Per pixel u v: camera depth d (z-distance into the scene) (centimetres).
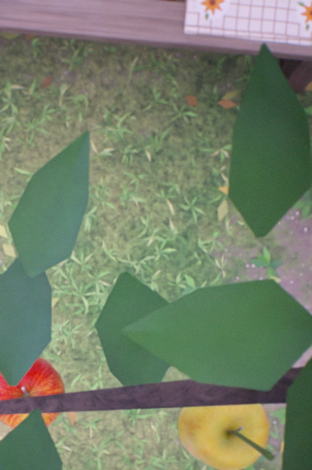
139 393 47.8
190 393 44.7
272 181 36.0
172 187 216.8
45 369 67.3
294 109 34.7
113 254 216.9
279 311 29.7
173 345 30.6
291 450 33.9
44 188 46.1
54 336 216.9
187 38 172.6
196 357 30.4
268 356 30.1
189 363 30.4
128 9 172.6
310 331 30.2
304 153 35.4
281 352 30.1
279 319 29.9
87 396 51.6
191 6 172.2
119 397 49.2
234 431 57.8
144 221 216.7
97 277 217.1
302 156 35.4
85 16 172.6
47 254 47.5
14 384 52.9
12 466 42.8
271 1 172.2
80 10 172.6
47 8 172.6
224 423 59.0
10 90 216.9
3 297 54.2
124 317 52.3
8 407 58.6
